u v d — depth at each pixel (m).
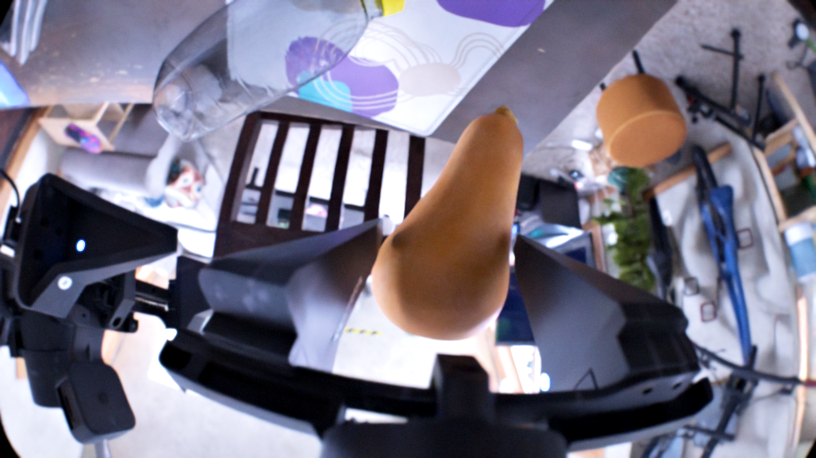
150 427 1.503
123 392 0.114
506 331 2.495
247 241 0.545
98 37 0.172
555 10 0.190
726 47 0.719
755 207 0.859
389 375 2.770
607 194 2.033
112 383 0.109
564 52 0.229
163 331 2.248
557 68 0.248
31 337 0.075
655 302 0.062
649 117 0.847
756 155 0.862
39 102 0.217
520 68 0.257
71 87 0.222
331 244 0.090
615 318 0.063
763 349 0.819
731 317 1.120
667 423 0.053
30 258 0.052
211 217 2.215
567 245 2.011
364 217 0.576
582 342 0.076
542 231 2.086
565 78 0.257
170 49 0.223
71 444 0.838
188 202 1.641
